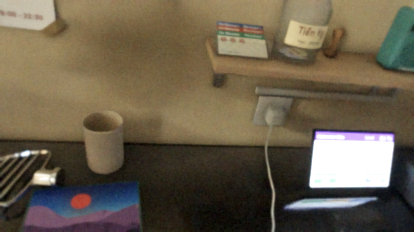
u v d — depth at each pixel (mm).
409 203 653
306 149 778
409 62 559
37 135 648
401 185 676
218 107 675
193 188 604
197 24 555
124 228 499
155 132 690
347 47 631
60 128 646
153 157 663
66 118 633
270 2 551
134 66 586
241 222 551
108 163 585
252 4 548
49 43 535
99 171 593
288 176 678
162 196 574
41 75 569
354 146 640
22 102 596
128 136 686
